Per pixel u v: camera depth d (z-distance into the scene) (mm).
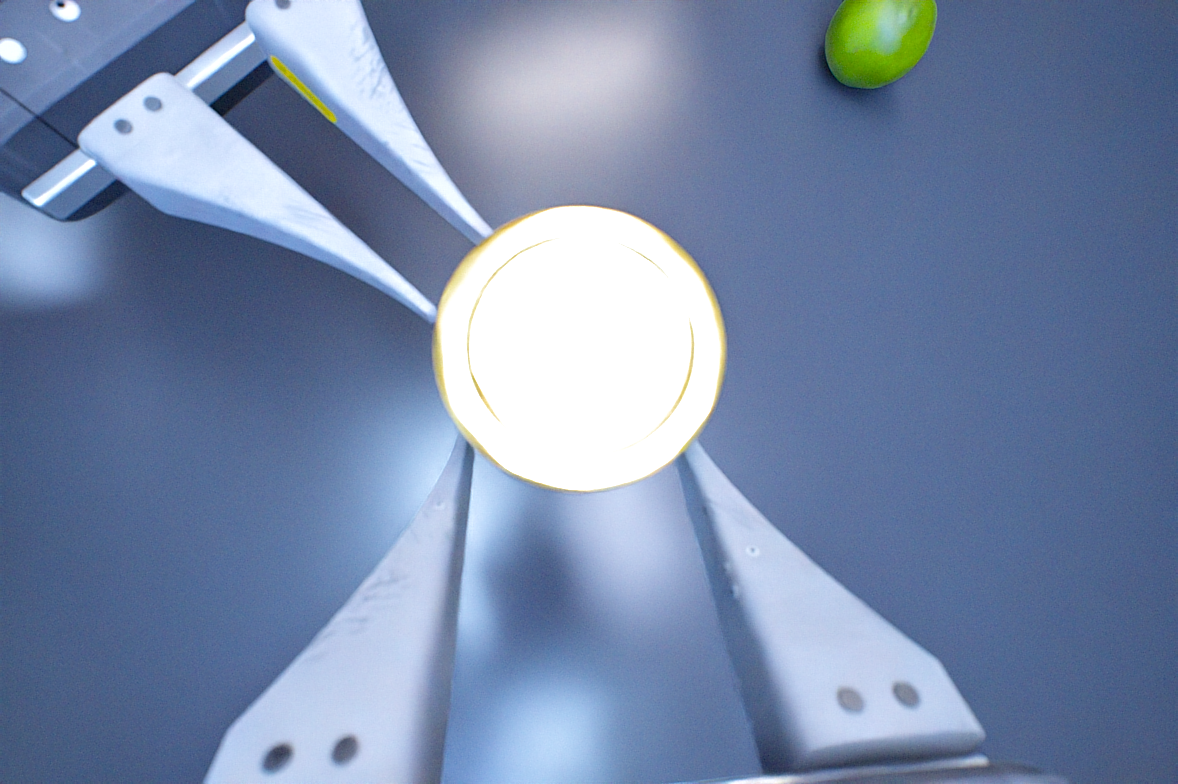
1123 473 408
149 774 303
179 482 331
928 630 369
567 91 410
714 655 350
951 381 405
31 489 321
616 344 140
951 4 470
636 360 139
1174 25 494
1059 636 379
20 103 145
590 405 137
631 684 340
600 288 141
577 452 135
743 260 402
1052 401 412
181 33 162
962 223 431
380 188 379
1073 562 391
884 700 94
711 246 401
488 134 396
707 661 348
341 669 99
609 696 338
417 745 91
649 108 416
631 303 141
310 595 328
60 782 298
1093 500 401
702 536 145
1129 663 382
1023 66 467
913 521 382
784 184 418
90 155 161
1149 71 481
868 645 103
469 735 325
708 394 138
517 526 350
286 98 383
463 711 326
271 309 356
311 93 179
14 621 308
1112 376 422
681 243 399
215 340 348
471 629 335
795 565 121
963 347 411
